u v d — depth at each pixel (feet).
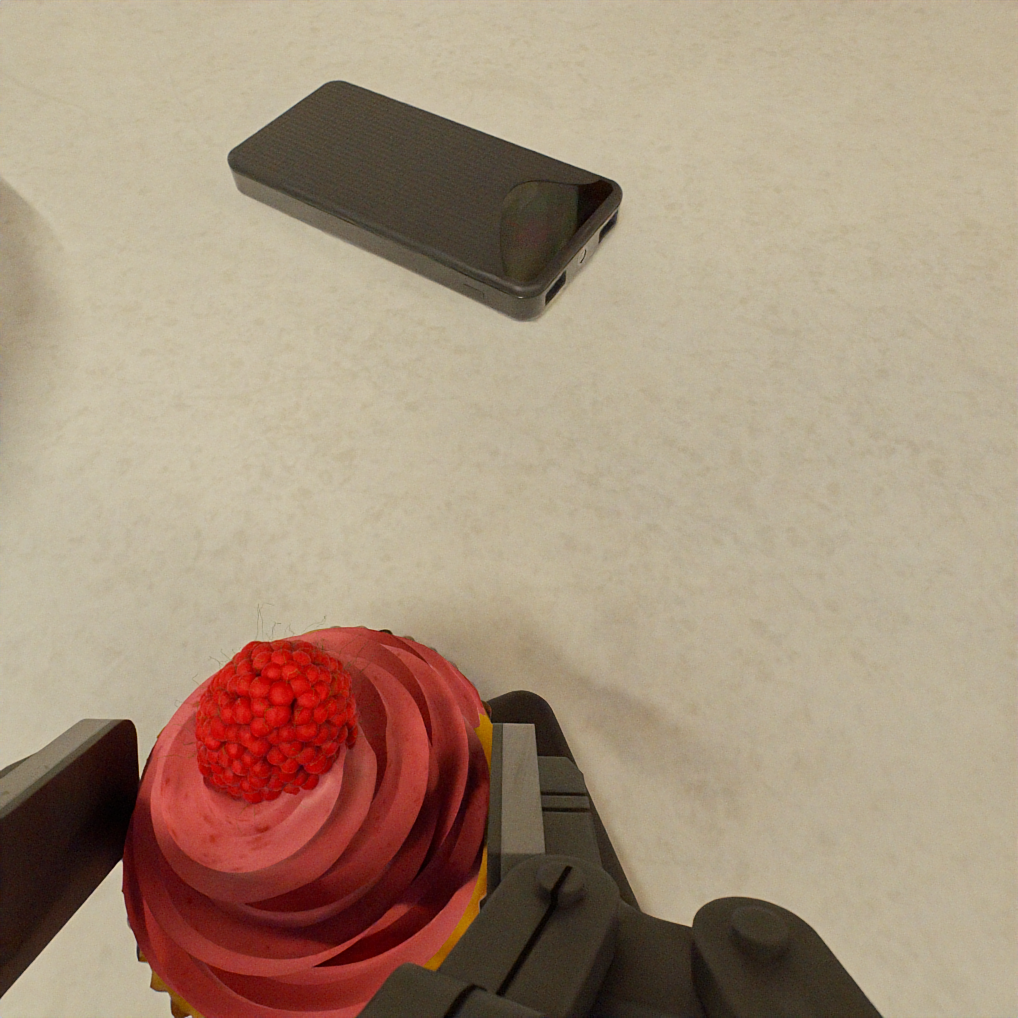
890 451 0.721
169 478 0.712
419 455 0.724
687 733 0.578
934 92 1.053
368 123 0.940
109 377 0.782
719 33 1.153
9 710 0.594
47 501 0.700
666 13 1.188
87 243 0.898
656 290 0.846
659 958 0.242
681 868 0.528
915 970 0.498
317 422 0.747
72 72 1.102
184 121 1.037
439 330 0.816
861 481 0.703
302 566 0.660
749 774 0.562
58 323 0.826
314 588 0.648
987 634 0.620
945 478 0.704
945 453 0.720
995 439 0.728
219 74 1.102
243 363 0.791
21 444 0.736
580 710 0.588
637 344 0.801
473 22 1.179
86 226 0.916
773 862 0.530
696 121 1.025
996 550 0.662
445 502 0.694
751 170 0.964
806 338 0.803
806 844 0.536
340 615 0.634
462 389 0.770
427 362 0.790
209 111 1.049
